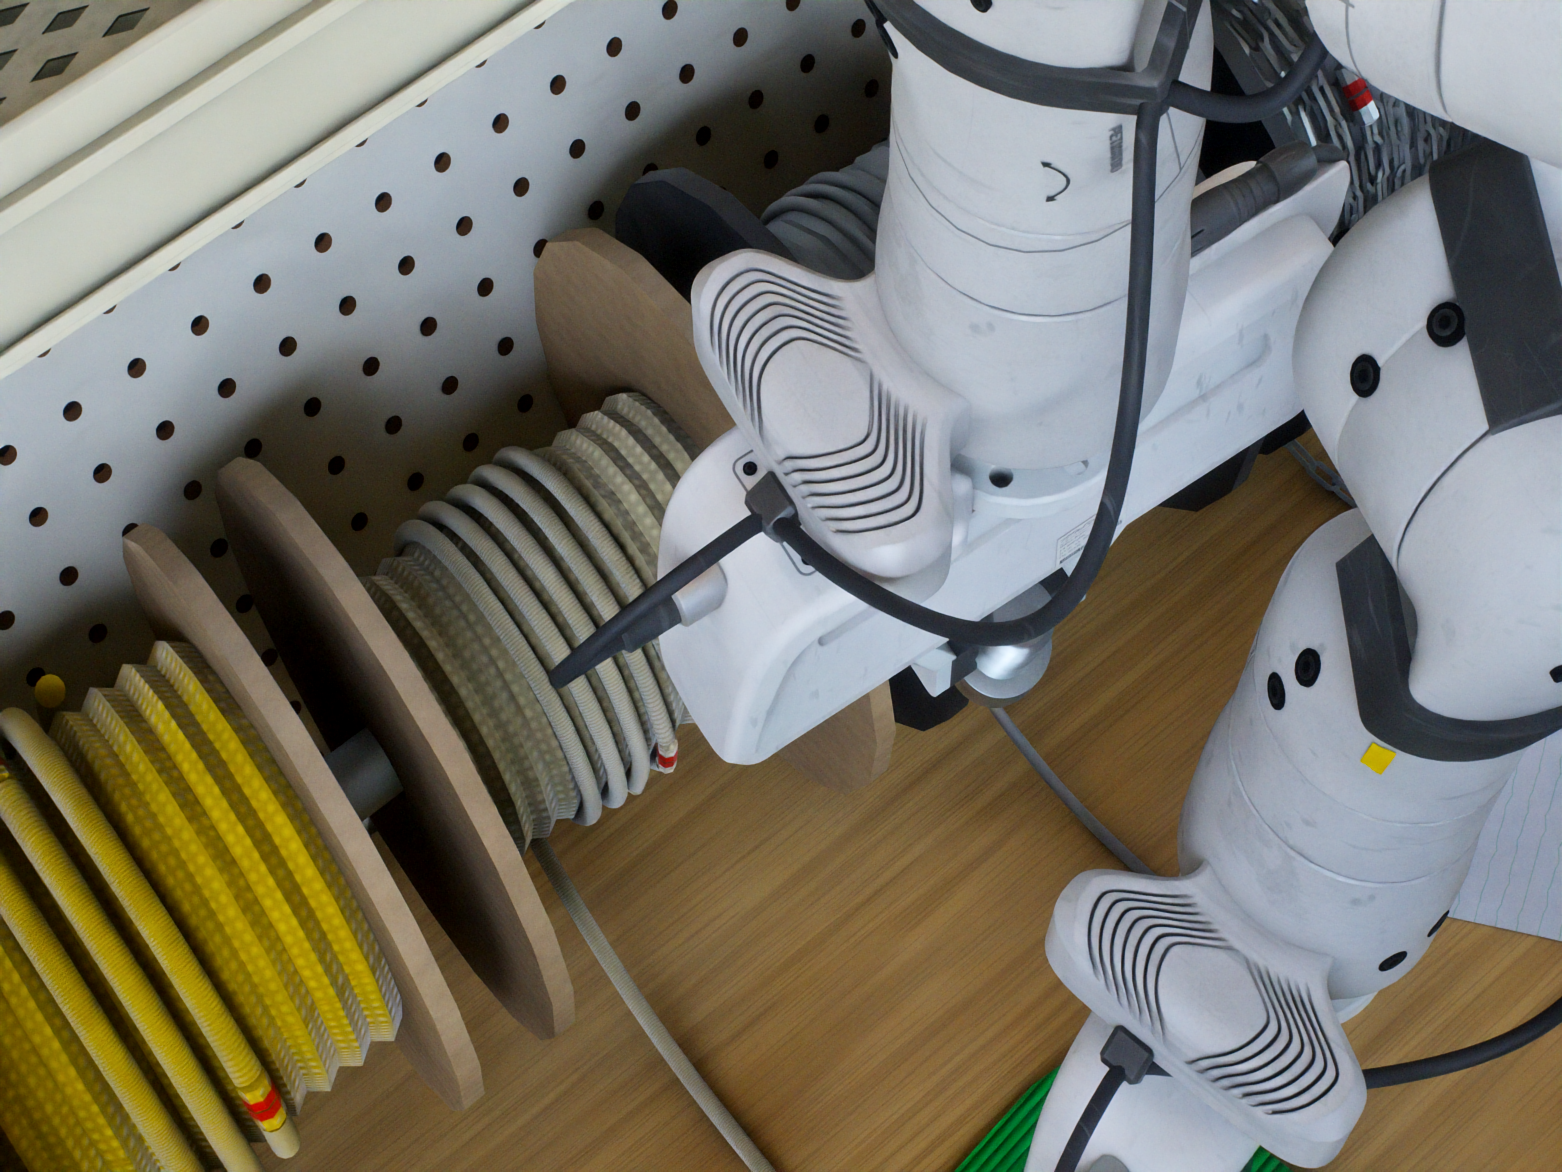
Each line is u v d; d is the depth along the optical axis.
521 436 1.006
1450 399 0.547
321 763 0.763
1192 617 1.012
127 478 0.910
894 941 0.944
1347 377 0.567
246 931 0.783
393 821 0.914
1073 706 0.997
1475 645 0.549
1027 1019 0.908
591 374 0.923
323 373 0.940
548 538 0.846
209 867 0.780
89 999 0.757
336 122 0.573
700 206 0.856
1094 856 0.948
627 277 0.837
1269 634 0.639
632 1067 0.934
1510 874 0.900
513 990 0.876
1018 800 0.973
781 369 0.610
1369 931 0.668
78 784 0.778
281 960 0.790
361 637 0.778
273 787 0.789
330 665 0.856
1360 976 0.686
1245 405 0.706
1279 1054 0.664
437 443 0.984
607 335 0.885
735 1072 0.923
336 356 0.940
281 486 0.809
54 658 0.924
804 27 1.003
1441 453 0.547
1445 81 0.443
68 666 0.929
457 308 0.963
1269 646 0.637
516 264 0.970
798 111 1.019
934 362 0.604
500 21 0.587
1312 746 0.628
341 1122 0.949
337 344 0.938
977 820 0.971
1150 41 0.537
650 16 0.958
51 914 0.771
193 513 0.933
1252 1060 0.659
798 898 0.967
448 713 0.827
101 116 0.540
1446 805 0.626
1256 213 0.667
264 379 0.926
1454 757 0.594
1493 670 0.551
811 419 0.604
